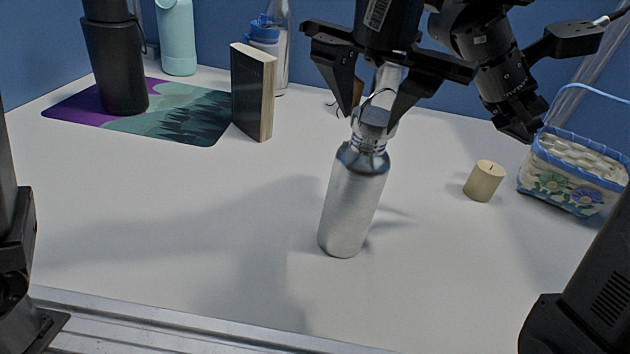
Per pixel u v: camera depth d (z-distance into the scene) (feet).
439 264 1.620
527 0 1.146
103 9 1.872
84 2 1.859
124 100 2.181
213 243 1.501
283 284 1.385
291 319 1.265
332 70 1.018
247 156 2.112
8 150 0.684
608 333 0.658
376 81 2.651
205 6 2.965
